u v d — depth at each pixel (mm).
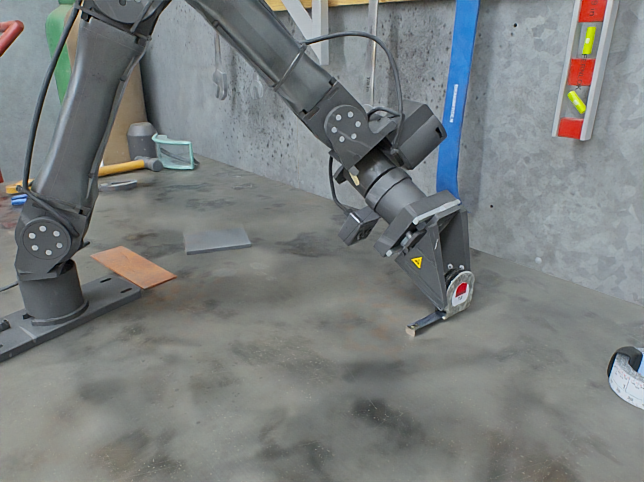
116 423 422
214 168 1244
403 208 533
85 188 510
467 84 716
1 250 773
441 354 507
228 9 479
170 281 667
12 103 1769
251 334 546
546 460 379
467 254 589
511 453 386
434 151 853
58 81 1703
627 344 519
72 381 474
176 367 493
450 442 397
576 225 697
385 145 592
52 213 501
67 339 541
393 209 569
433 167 863
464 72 713
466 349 515
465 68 711
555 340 528
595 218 675
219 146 1436
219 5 475
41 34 1765
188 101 1513
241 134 1326
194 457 386
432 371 482
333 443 398
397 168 583
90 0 448
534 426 412
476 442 397
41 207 506
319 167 1106
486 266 698
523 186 743
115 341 536
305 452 390
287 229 842
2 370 492
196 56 1403
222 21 484
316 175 1122
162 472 373
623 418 420
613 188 647
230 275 682
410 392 454
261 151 1272
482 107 762
